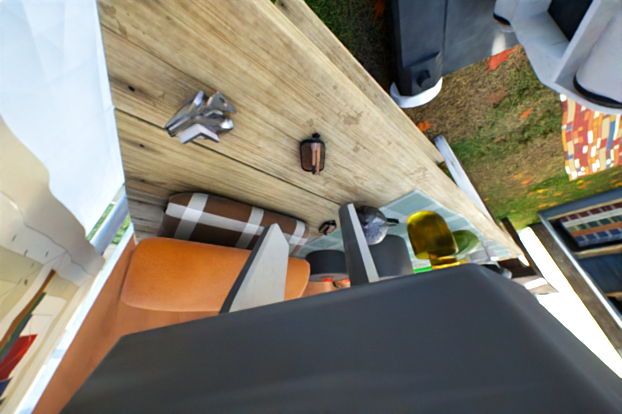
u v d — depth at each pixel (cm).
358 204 35.7
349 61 61.9
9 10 18.1
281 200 33.4
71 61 27.1
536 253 227.3
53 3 21.5
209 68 15.7
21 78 21.8
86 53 29.0
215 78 16.4
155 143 22.0
